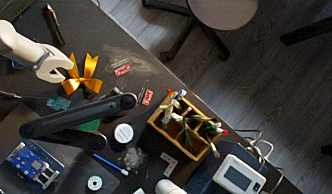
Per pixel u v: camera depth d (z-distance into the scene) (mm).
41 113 1191
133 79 1258
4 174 1157
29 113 1181
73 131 964
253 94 2148
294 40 2098
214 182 1135
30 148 1169
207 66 2097
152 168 1258
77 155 1206
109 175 1225
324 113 2240
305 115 2213
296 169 2184
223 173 1095
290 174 2174
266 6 2192
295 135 2193
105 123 1232
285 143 2177
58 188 1189
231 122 2112
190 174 1285
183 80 2063
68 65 1081
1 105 1167
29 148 1169
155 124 1208
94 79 1204
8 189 1158
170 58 1961
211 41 2019
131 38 1263
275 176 1352
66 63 1066
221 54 2030
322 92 2244
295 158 2186
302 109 2210
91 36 1235
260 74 2163
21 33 1189
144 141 1256
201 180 1193
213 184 1134
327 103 2248
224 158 1157
